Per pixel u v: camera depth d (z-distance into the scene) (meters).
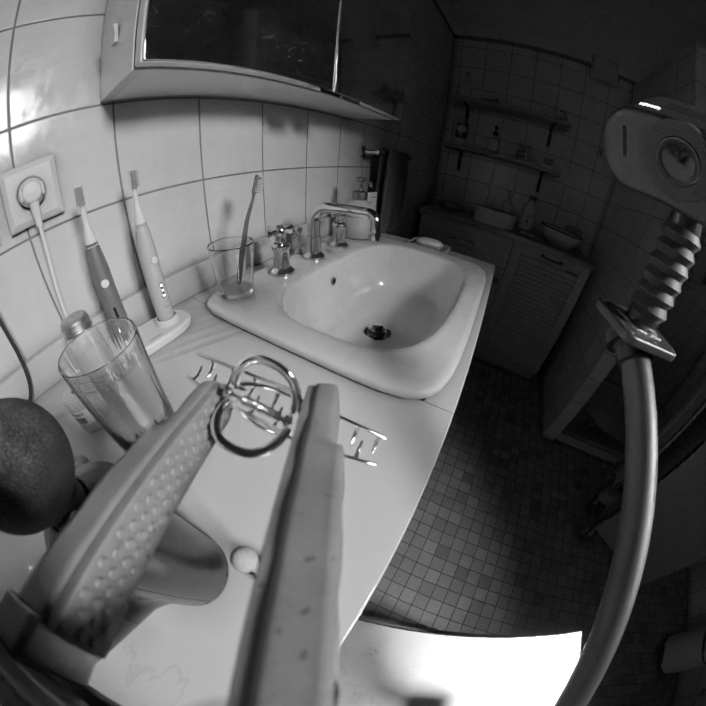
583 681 0.057
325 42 0.277
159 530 0.053
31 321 0.222
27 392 0.225
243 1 0.143
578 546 0.800
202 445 0.081
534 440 1.264
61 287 0.252
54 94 0.112
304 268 0.541
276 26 0.201
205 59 0.172
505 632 0.585
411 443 0.268
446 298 0.672
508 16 0.664
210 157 0.380
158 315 0.355
